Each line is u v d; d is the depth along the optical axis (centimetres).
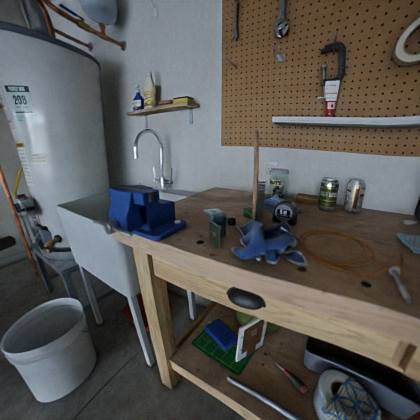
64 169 104.2
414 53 56.2
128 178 148.5
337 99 69.3
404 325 26.1
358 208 68.8
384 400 61.5
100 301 142.8
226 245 48.0
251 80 83.6
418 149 61.0
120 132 140.2
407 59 54.7
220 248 46.7
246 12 75.7
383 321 27.4
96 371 93.3
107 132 148.3
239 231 55.7
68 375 81.7
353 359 74.3
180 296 154.0
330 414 53.9
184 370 76.0
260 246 39.5
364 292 30.4
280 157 89.8
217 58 90.4
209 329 92.7
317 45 67.2
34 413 79.2
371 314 28.0
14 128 94.9
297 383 67.3
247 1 74.4
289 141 83.4
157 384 88.9
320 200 72.9
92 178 117.7
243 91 86.9
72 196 110.2
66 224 91.3
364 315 28.6
